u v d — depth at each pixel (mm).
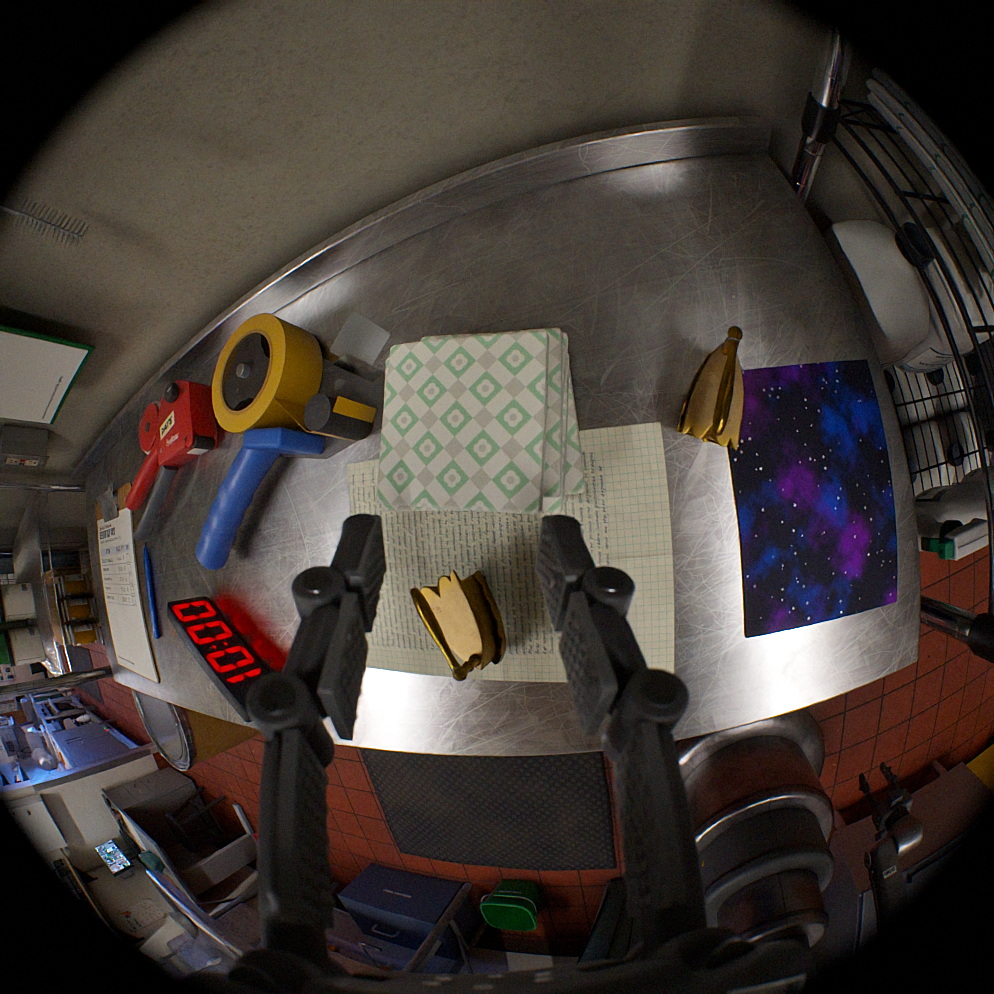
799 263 223
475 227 306
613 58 162
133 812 1312
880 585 201
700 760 848
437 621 234
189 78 97
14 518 644
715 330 248
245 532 380
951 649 716
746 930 304
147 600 469
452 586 257
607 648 101
